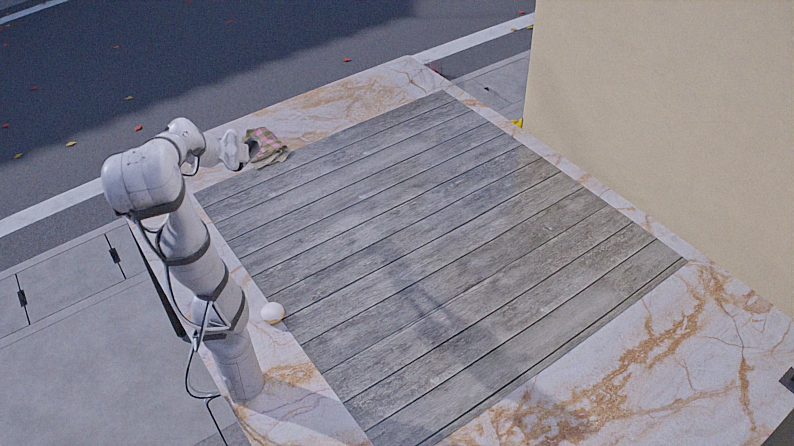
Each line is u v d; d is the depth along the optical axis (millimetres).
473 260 1719
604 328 1532
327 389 1437
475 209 1871
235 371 1333
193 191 1985
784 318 1517
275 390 1438
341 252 1759
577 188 1926
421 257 1734
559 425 1342
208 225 1864
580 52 1946
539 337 1519
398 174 2005
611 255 1711
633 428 1324
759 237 1646
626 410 1359
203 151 1260
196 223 1006
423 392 1419
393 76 2464
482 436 1333
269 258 1751
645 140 1871
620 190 2052
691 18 1554
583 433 1324
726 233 1742
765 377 1392
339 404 1406
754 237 1661
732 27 1462
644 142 1877
